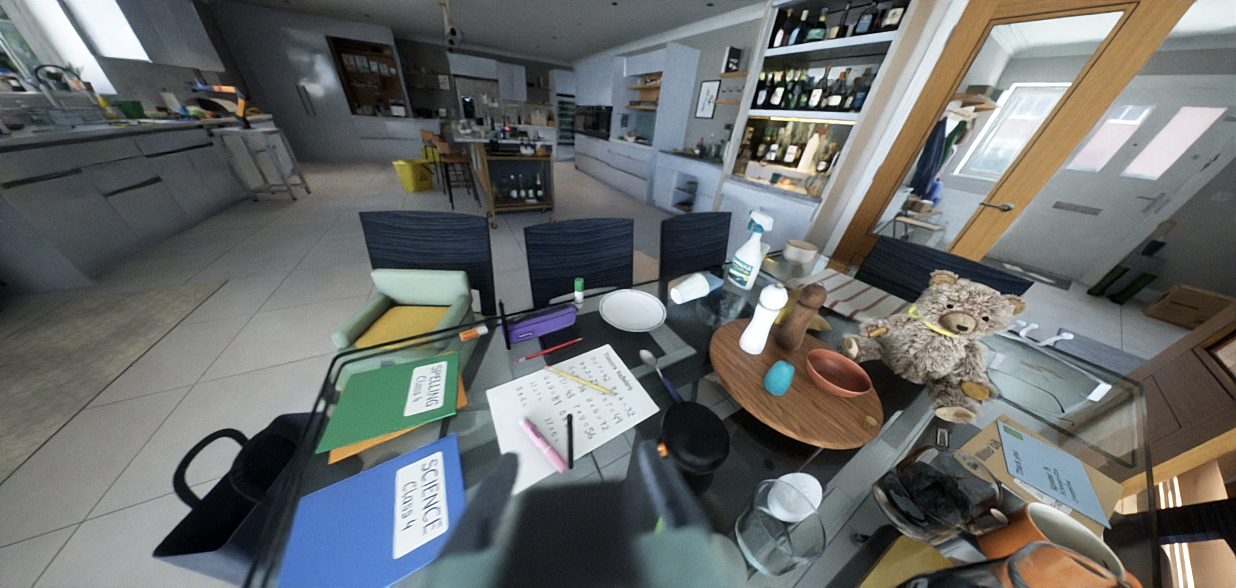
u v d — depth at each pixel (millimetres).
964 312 566
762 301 599
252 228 2712
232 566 644
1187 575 821
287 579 308
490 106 6362
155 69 3090
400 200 3836
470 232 1052
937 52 1602
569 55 6413
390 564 329
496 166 3340
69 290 1707
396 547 342
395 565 328
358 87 5439
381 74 5507
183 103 3378
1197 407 916
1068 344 2108
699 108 3970
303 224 2896
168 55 2917
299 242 2542
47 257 1615
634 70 4533
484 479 140
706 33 3649
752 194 2413
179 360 1355
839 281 1098
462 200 4062
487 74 6135
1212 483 971
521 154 3186
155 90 3050
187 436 1064
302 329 1617
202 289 1835
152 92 3012
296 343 1522
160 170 2386
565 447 472
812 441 482
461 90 5969
